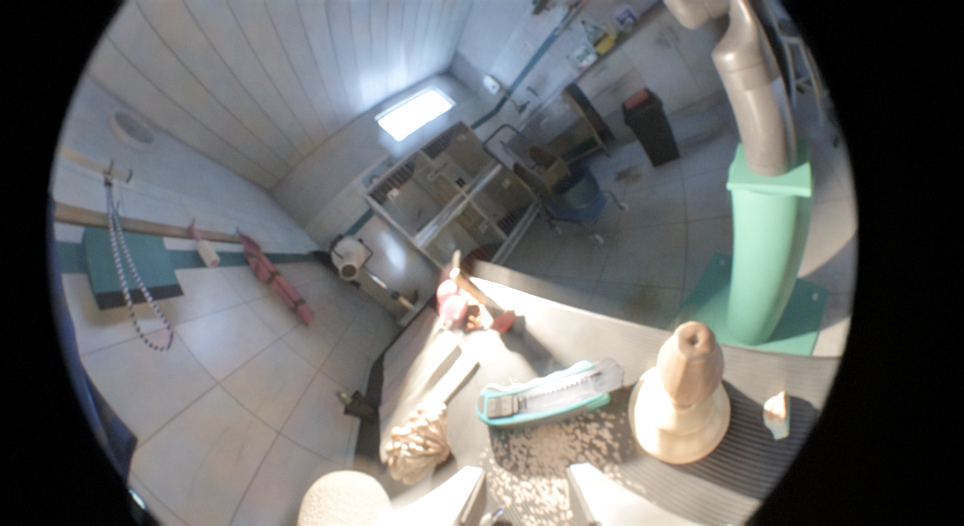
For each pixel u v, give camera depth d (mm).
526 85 1848
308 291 875
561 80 1515
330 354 618
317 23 617
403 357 491
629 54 668
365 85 1497
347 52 1004
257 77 612
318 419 325
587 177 857
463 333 379
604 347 143
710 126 453
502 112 2446
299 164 1615
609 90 999
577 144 2030
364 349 858
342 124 1728
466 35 1667
